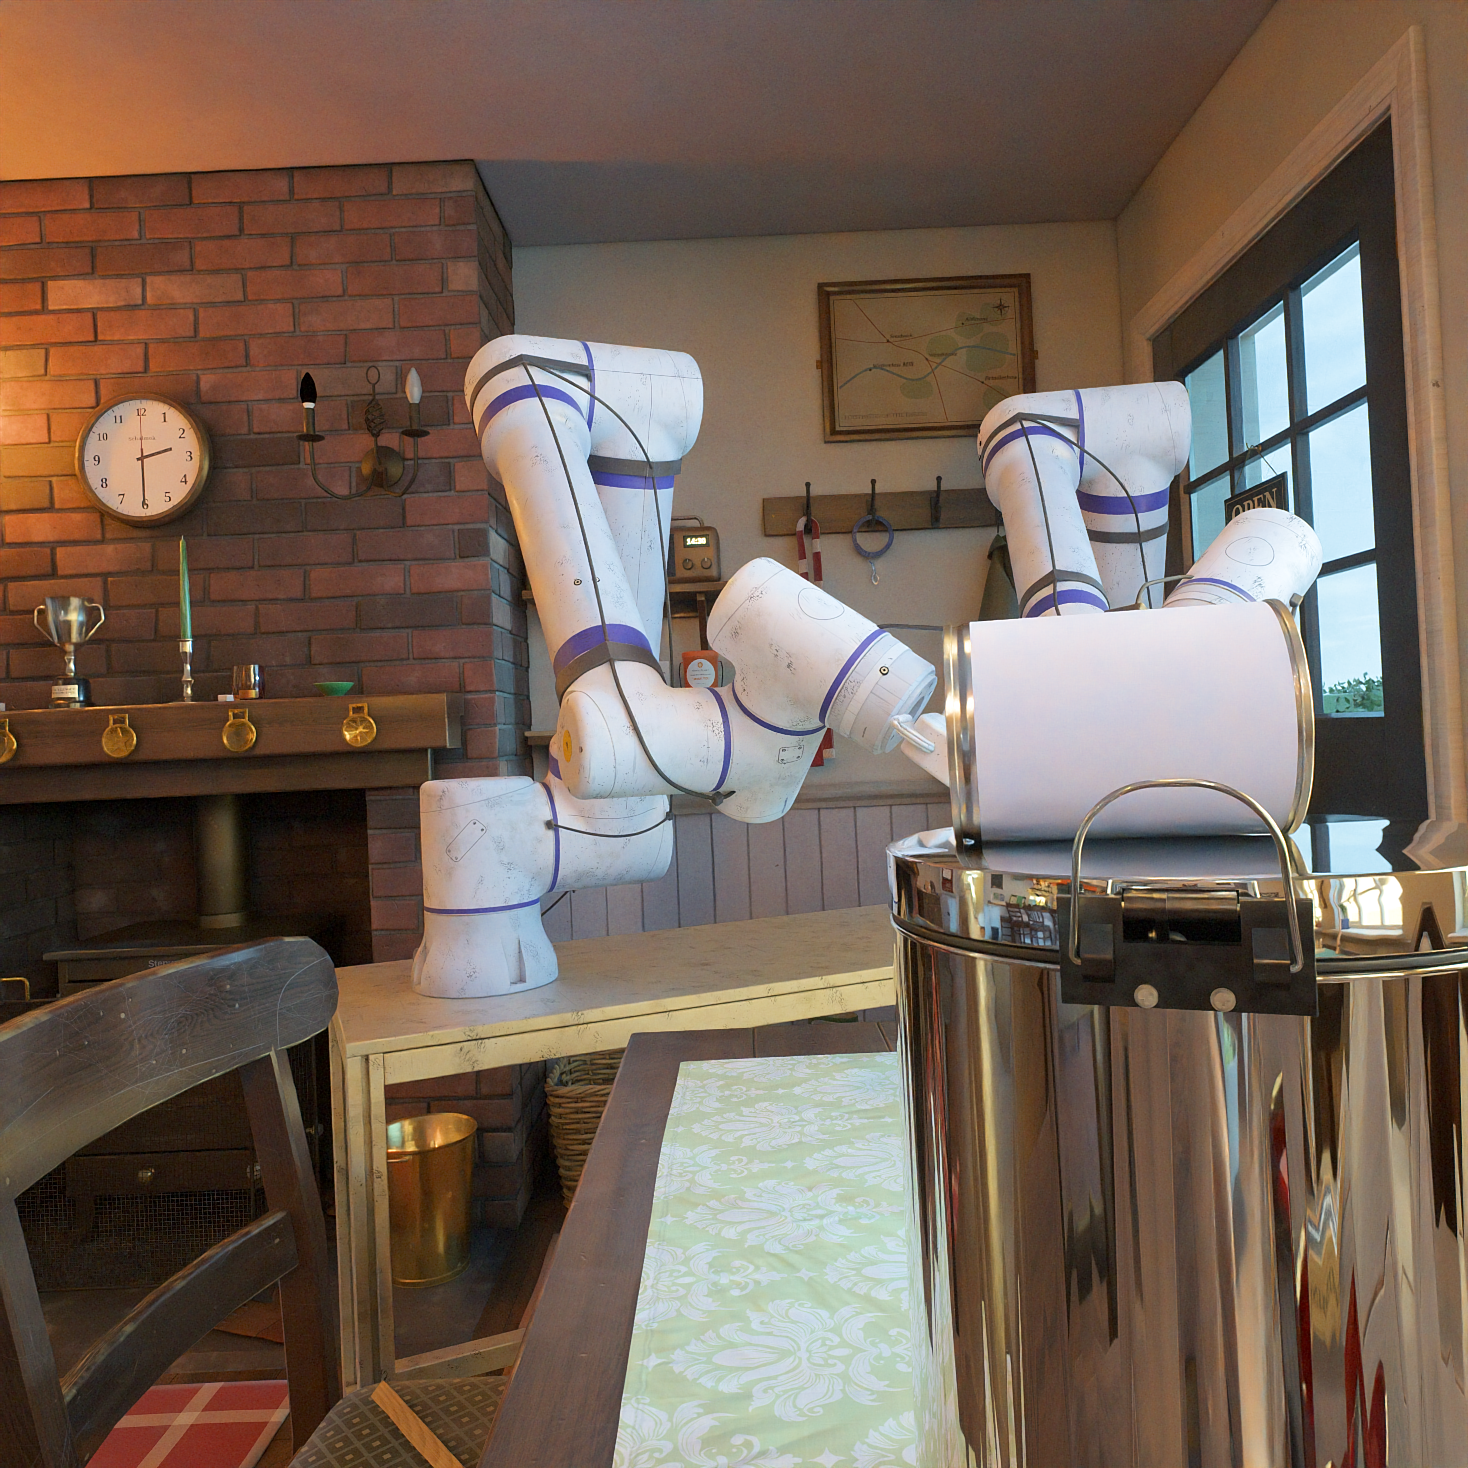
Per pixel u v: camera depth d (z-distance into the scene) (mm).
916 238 2924
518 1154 2522
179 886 2856
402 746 2309
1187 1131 287
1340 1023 279
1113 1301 296
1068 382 2918
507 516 2691
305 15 1970
